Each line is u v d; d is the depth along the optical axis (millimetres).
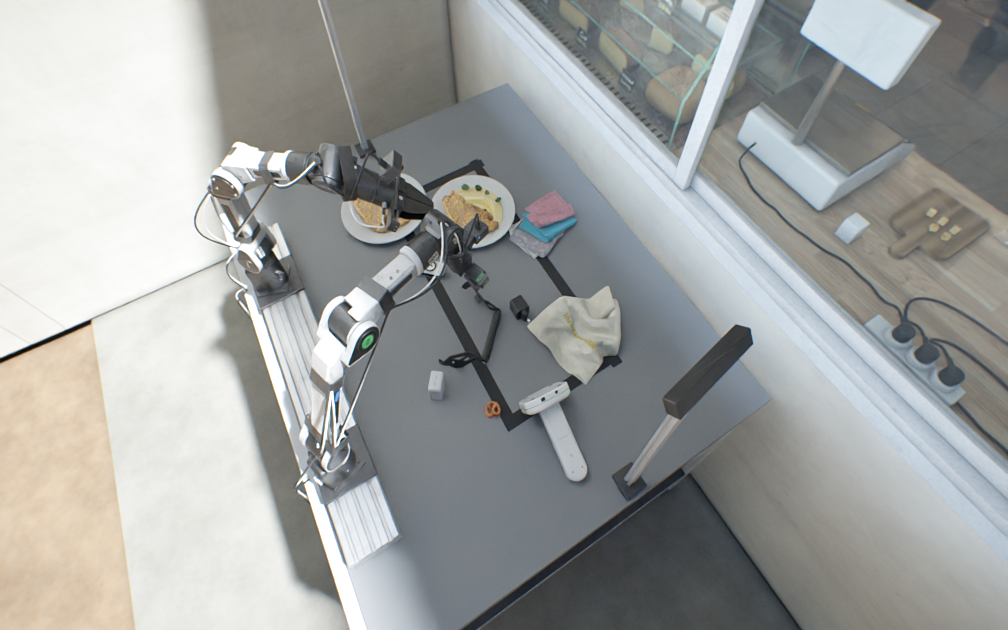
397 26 2168
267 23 1890
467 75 2349
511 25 1873
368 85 2284
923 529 1103
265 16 1871
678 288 1418
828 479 1296
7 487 1997
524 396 1261
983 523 1002
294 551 1842
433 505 1132
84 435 2096
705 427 1216
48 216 1951
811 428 1275
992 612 1045
